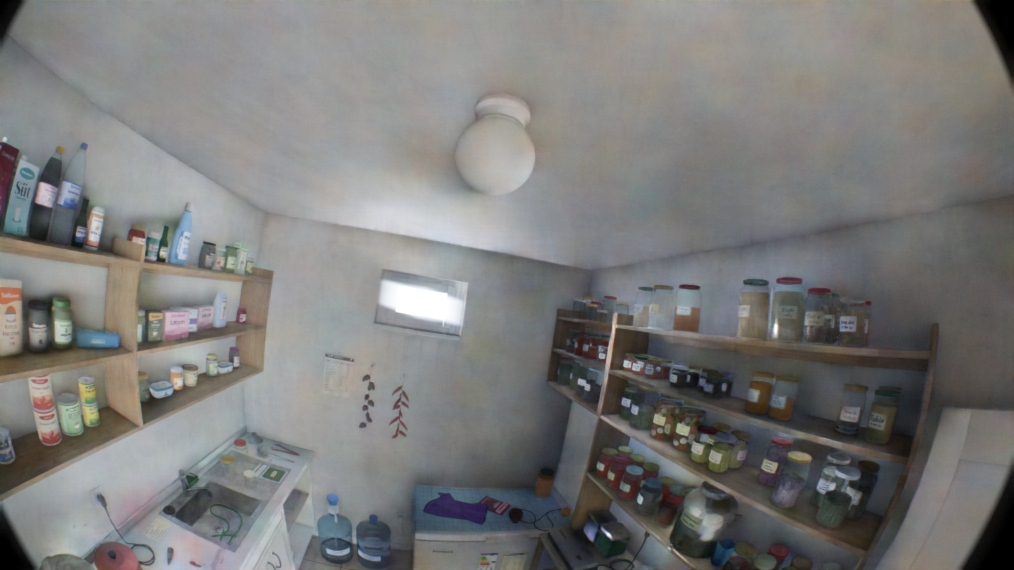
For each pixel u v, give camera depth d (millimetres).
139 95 358
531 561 1413
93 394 357
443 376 2052
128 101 358
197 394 955
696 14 245
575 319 1977
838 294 563
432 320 2124
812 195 525
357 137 730
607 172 756
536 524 1512
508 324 2183
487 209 1248
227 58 358
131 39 182
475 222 1479
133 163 567
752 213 751
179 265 907
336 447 1826
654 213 965
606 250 1625
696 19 252
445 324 2143
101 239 472
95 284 456
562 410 2235
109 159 436
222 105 517
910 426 234
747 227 865
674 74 366
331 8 303
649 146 589
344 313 1926
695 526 707
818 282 687
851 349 413
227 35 299
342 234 1956
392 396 1959
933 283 248
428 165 884
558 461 2201
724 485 674
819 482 430
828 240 655
